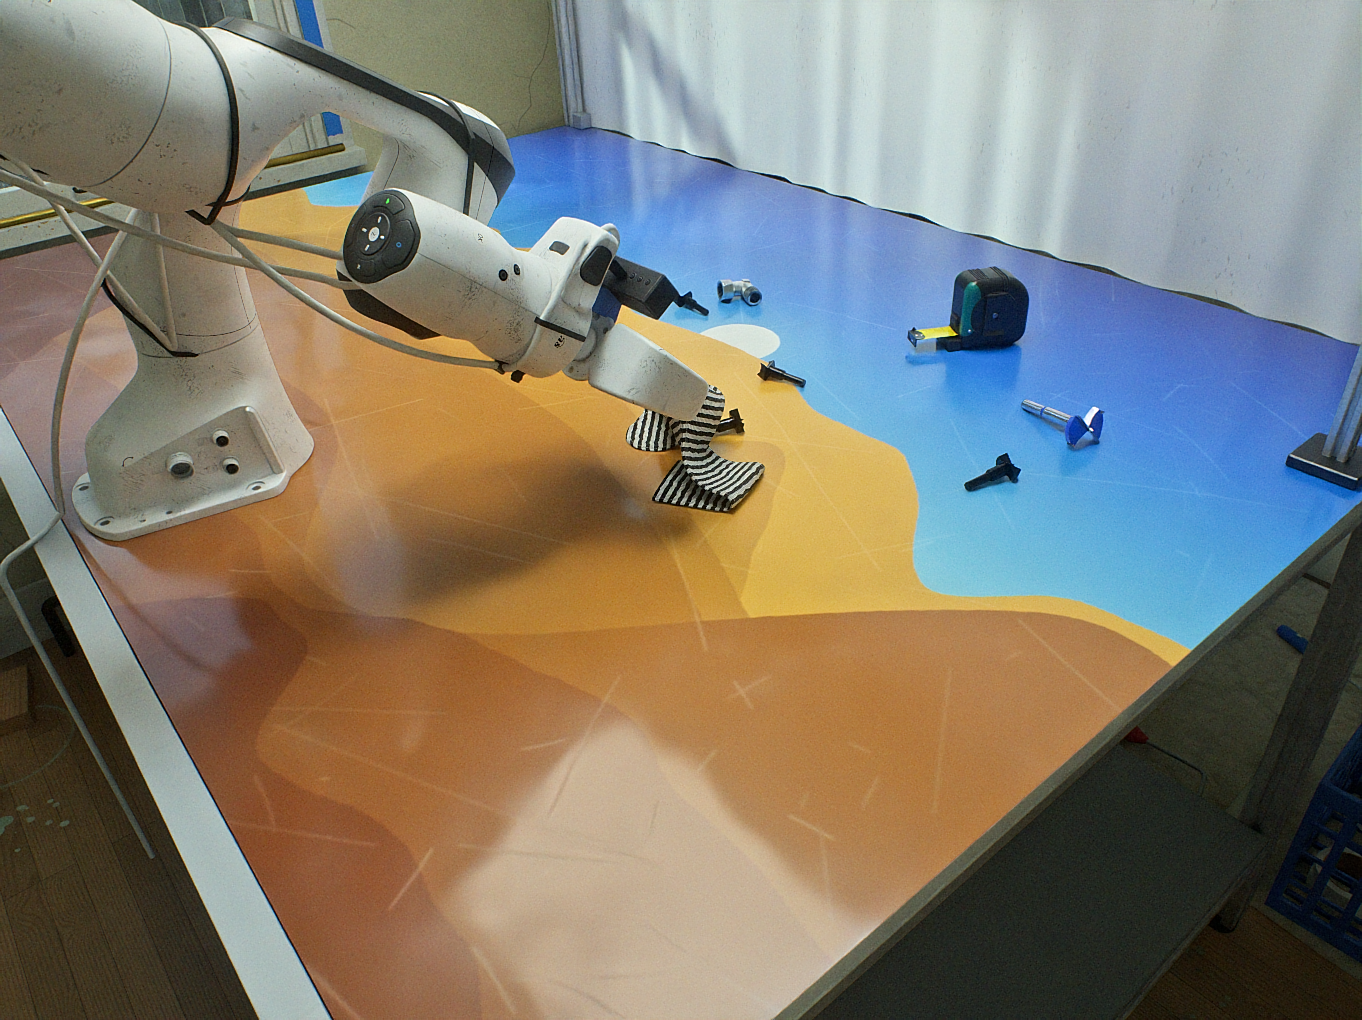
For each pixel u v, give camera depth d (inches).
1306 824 57.01
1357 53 39.89
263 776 26.67
